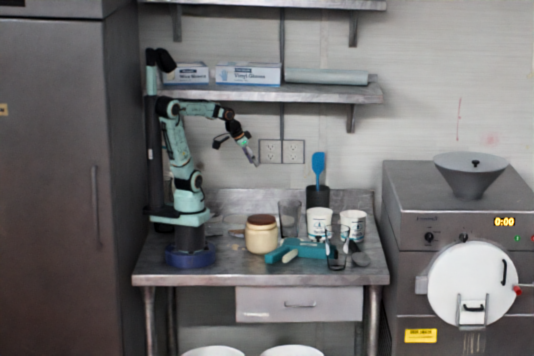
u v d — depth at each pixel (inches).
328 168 156.53
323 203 152.45
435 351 139.13
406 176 147.34
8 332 127.56
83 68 117.98
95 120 120.19
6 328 127.35
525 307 138.76
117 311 128.70
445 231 133.36
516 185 145.70
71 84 118.41
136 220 143.35
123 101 131.43
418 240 133.26
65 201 122.96
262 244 137.35
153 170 129.14
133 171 140.34
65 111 119.35
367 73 148.00
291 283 132.20
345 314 136.25
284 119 153.00
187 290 160.07
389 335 144.56
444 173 135.18
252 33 148.07
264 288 133.38
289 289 133.92
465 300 135.11
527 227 134.79
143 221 150.49
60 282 126.30
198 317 161.86
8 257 124.32
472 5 151.12
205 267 132.78
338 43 150.28
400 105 154.75
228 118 132.11
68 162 121.42
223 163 153.99
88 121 120.11
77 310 127.84
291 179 156.31
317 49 150.15
